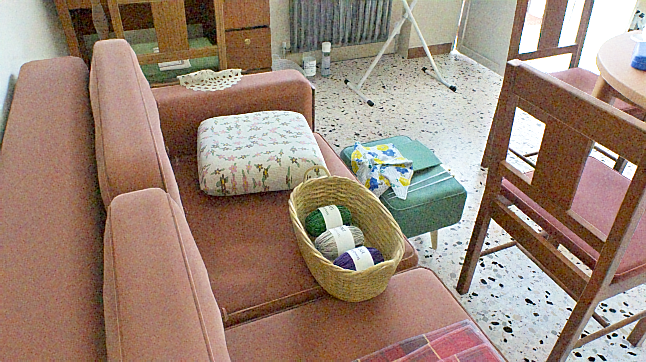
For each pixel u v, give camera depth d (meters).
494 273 1.709
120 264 0.577
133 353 0.476
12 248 0.645
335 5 2.973
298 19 2.993
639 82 1.293
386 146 1.795
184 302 0.530
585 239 1.078
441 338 0.925
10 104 1.088
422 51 3.417
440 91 2.970
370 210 1.145
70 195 0.745
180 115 1.451
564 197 1.102
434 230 1.657
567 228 1.204
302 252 1.101
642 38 1.567
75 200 0.739
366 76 2.878
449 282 1.668
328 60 3.032
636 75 1.333
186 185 1.359
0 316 0.554
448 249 1.805
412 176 1.668
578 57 2.101
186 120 1.467
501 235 1.878
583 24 2.031
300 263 1.121
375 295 1.029
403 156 1.750
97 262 0.667
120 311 0.526
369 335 0.959
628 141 0.893
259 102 1.537
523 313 1.565
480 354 0.897
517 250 1.810
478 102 2.855
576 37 2.076
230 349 0.930
